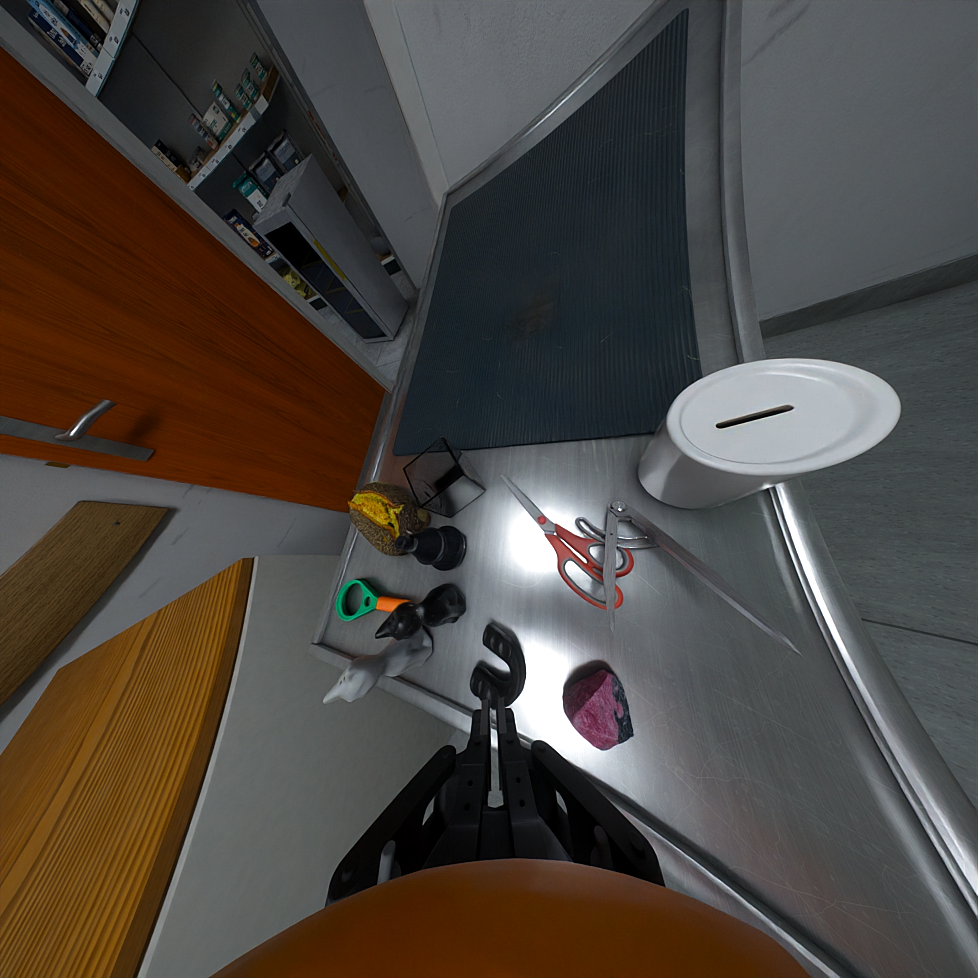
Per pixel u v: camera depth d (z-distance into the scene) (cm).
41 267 72.3
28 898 51.7
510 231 53.1
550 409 34.0
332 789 59.9
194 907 45.0
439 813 12.5
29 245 71.9
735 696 19.5
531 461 33.0
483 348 44.5
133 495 87.1
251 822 50.3
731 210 32.9
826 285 88.7
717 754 19.1
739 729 19.1
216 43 217.0
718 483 17.3
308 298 325.9
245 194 253.6
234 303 98.1
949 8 57.0
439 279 59.5
